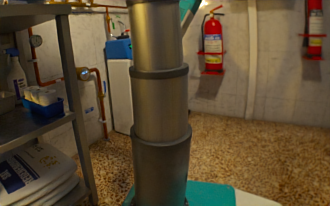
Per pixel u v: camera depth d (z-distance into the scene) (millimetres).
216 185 570
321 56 831
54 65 1113
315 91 952
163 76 371
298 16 942
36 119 643
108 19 1354
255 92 1282
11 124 615
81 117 697
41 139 1012
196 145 1174
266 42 1148
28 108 740
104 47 1436
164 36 365
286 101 1120
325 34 765
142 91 402
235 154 988
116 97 1417
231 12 1273
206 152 1078
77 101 679
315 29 811
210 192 547
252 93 1274
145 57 389
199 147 1145
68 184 739
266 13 1096
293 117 1095
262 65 1206
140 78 395
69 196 725
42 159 749
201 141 1206
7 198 551
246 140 1090
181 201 461
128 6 393
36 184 622
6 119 665
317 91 942
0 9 440
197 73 1593
